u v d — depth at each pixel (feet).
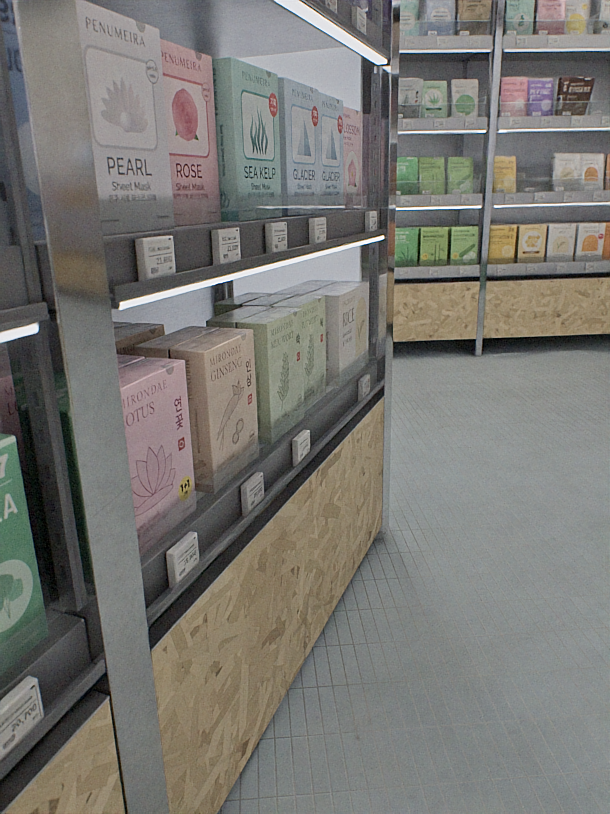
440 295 10.060
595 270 10.113
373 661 3.702
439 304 10.103
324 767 3.026
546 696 3.418
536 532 5.048
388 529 5.145
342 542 3.935
